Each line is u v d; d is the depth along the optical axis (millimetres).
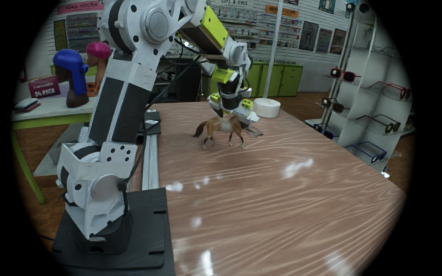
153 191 418
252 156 653
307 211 443
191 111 1016
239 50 416
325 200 477
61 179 217
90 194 214
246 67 487
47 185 1459
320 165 625
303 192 504
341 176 573
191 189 493
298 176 567
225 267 319
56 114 1012
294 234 385
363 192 505
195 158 622
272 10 3835
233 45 396
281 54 4439
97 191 218
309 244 362
